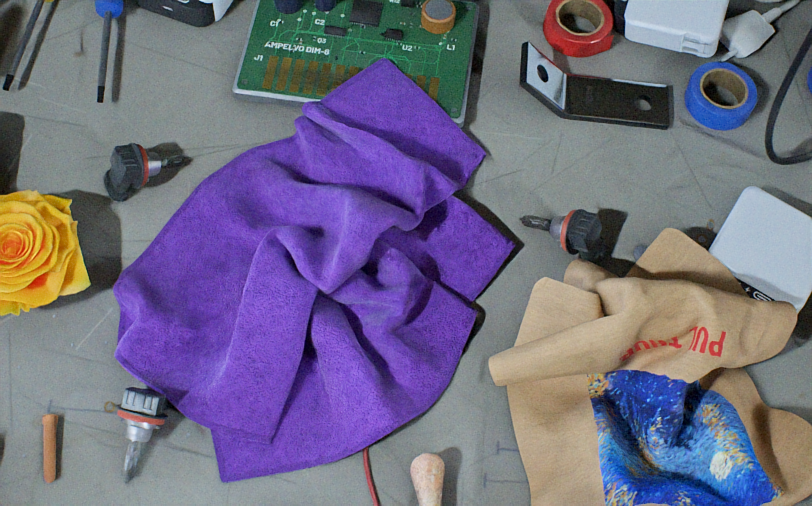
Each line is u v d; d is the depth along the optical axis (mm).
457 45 850
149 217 782
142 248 770
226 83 842
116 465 692
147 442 701
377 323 728
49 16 868
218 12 861
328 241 742
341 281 723
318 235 755
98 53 851
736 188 816
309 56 838
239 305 740
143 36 861
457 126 816
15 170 796
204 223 778
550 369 686
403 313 726
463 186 798
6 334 733
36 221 716
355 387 706
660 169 821
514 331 751
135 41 858
